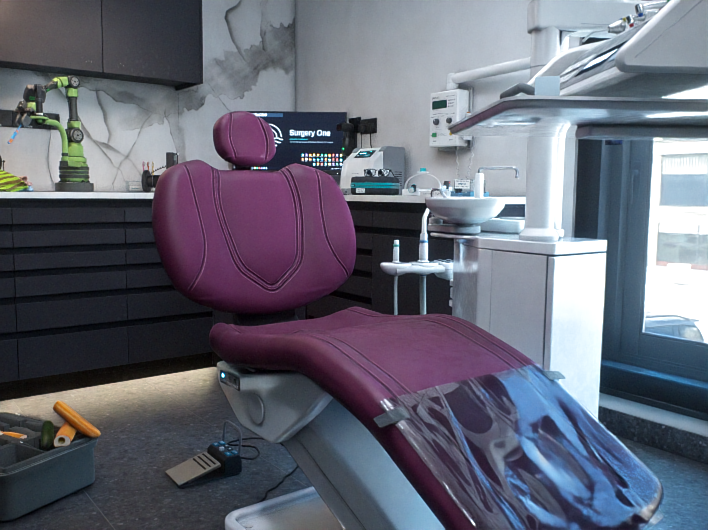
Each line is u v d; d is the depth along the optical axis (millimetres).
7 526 1904
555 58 1197
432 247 2726
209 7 4031
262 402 1622
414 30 3503
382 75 3728
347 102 3997
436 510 1110
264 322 2009
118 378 3356
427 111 3459
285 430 1548
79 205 3142
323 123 3975
